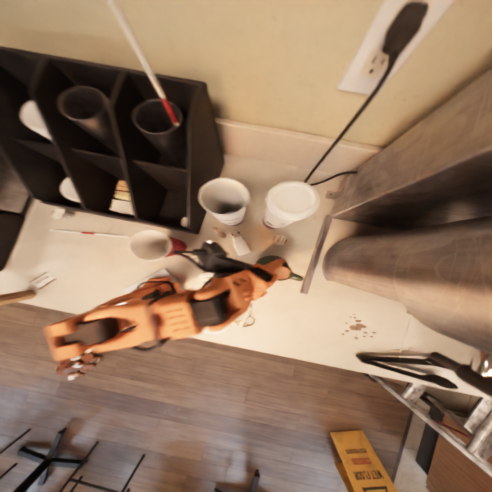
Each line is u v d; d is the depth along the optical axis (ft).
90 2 0.653
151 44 0.756
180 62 0.808
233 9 0.597
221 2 0.586
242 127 1.065
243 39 0.675
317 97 0.848
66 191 1.212
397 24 0.505
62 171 1.230
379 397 4.082
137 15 0.665
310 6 0.556
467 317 0.482
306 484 3.989
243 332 1.312
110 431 4.085
